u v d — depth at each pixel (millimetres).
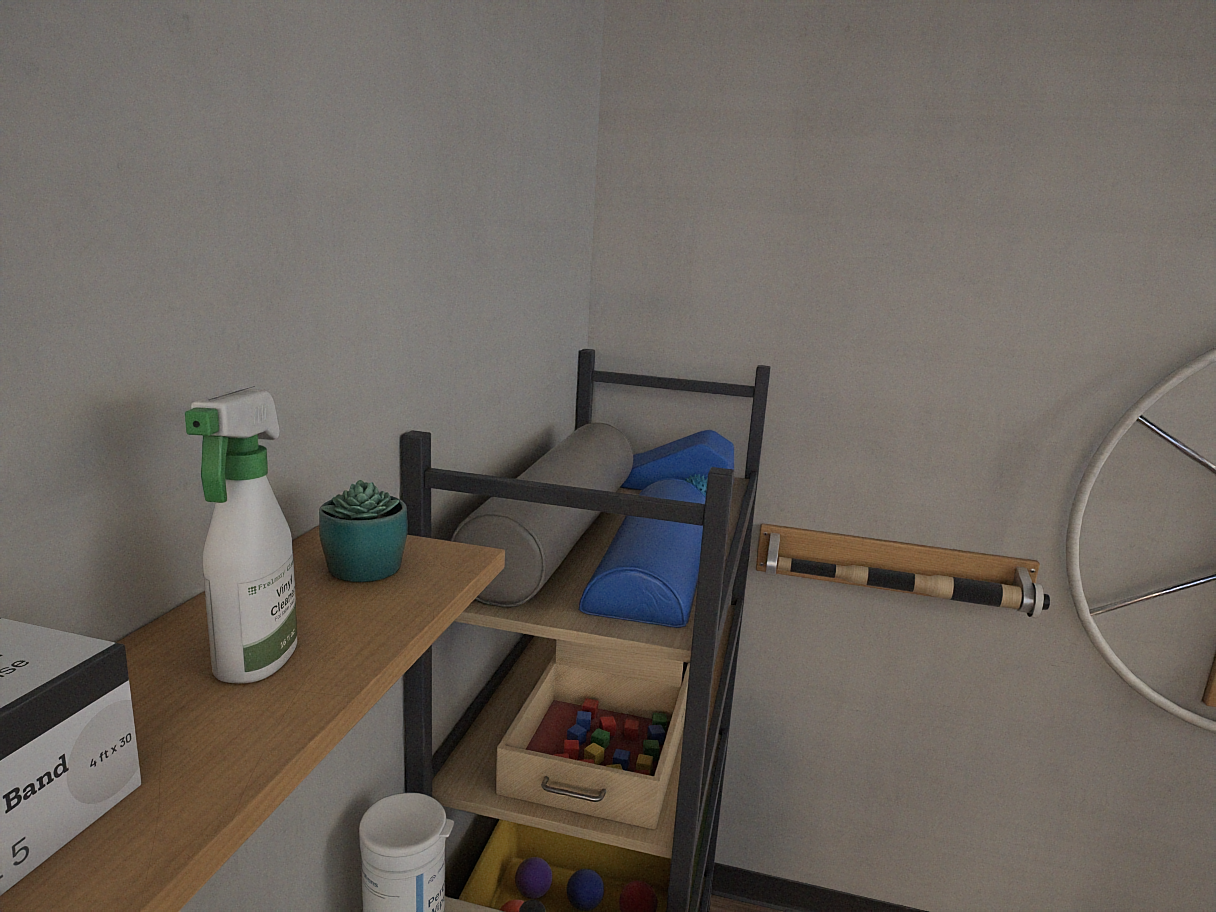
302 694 590
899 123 1677
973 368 1762
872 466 1869
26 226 533
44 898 406
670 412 1953
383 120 944
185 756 516
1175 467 1714
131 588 658
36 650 451
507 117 1306
